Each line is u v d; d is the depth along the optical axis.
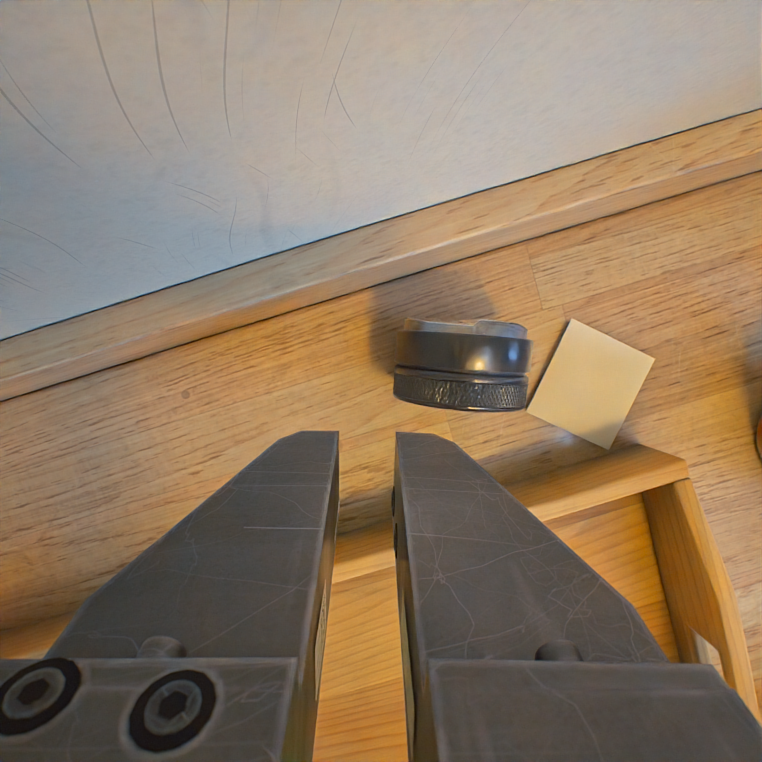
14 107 0.077
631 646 0.061
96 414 0.280
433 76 0.106
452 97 0.119
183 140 0.102
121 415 0.280
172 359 0.277
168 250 0.168
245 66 0.084
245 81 0.088
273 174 0.132
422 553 0.077
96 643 0.059
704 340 0.283
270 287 0.215
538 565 0.075
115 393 0.279
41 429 0.280
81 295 0.189
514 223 0.215
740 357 0.284
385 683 0.296
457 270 0.275
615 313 0.280
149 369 0.277
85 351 0.217
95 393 0.278
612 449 0.290
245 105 0.096
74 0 0.061
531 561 0.076
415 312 0.277
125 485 0.286
